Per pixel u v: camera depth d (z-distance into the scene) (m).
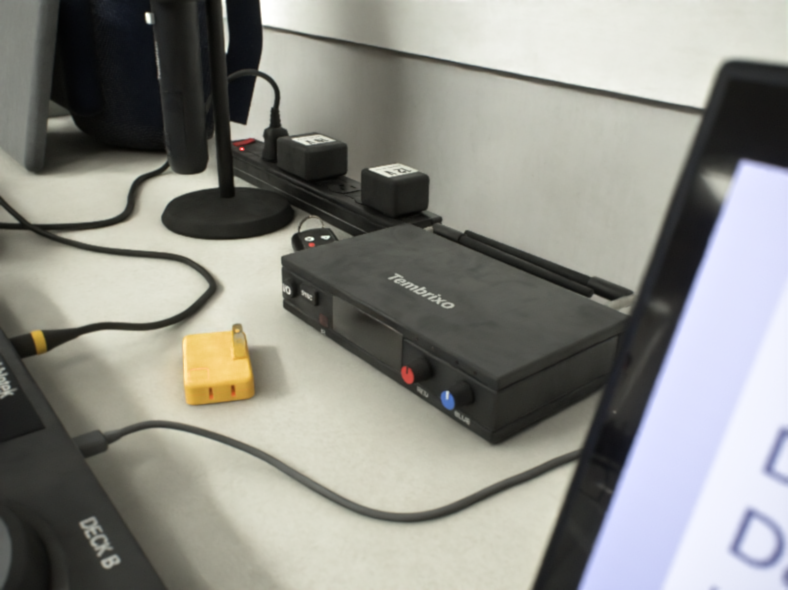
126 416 0.430
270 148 0.813
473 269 0.518
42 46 0.809
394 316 0.450
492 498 0.374
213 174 0.873
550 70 0.859
